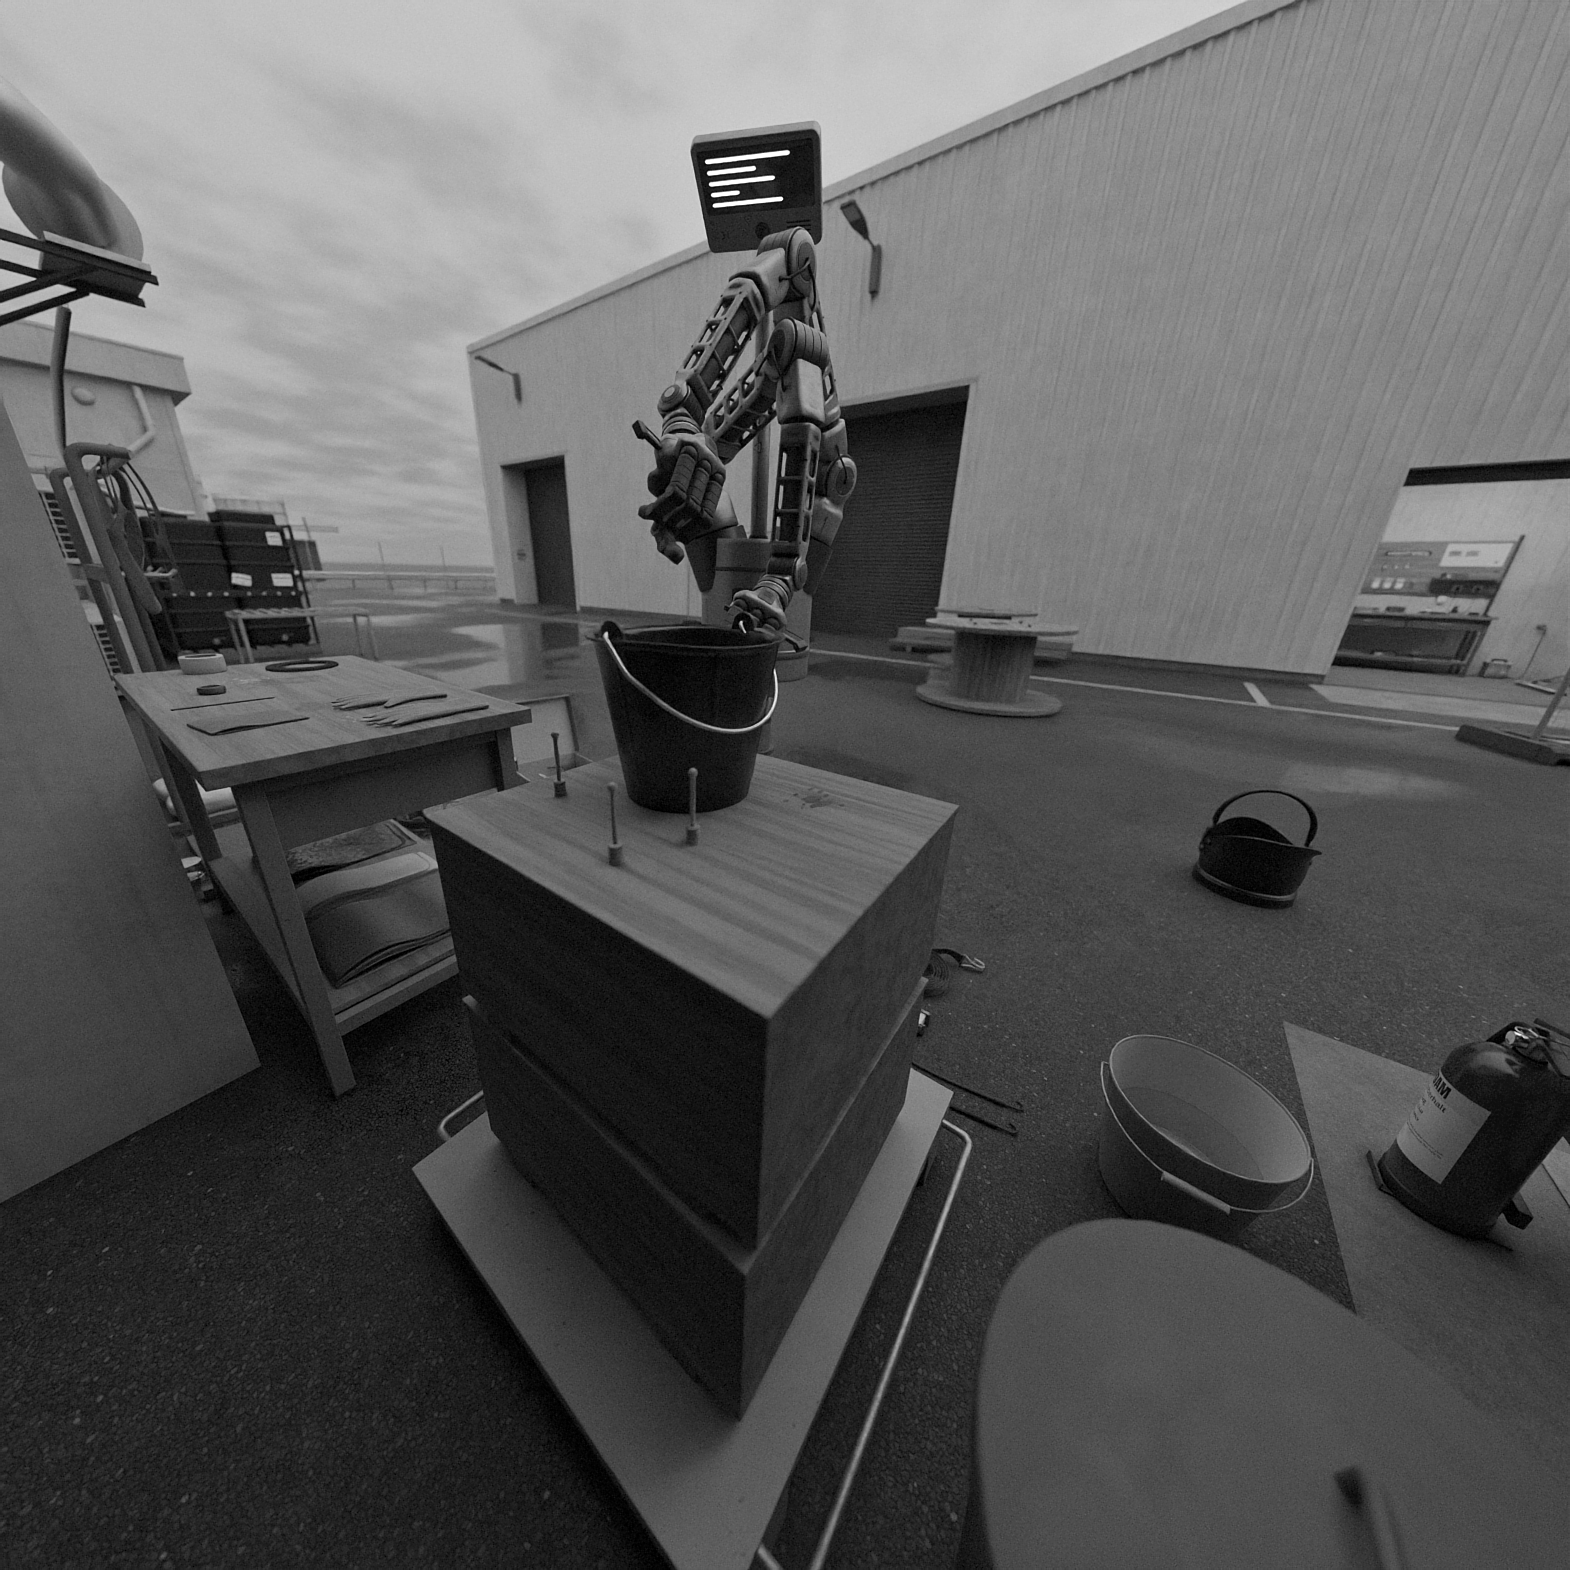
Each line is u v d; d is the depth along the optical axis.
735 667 0.731
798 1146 0.599
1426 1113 1.066
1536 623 7.910
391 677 1.687
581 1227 0.856
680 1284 0.682
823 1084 0.623
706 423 1.356
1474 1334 0.907
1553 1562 0.361
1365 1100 1.318
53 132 2.477
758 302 1.093
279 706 1.316
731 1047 0.494
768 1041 0.465
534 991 0.726
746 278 1.077
